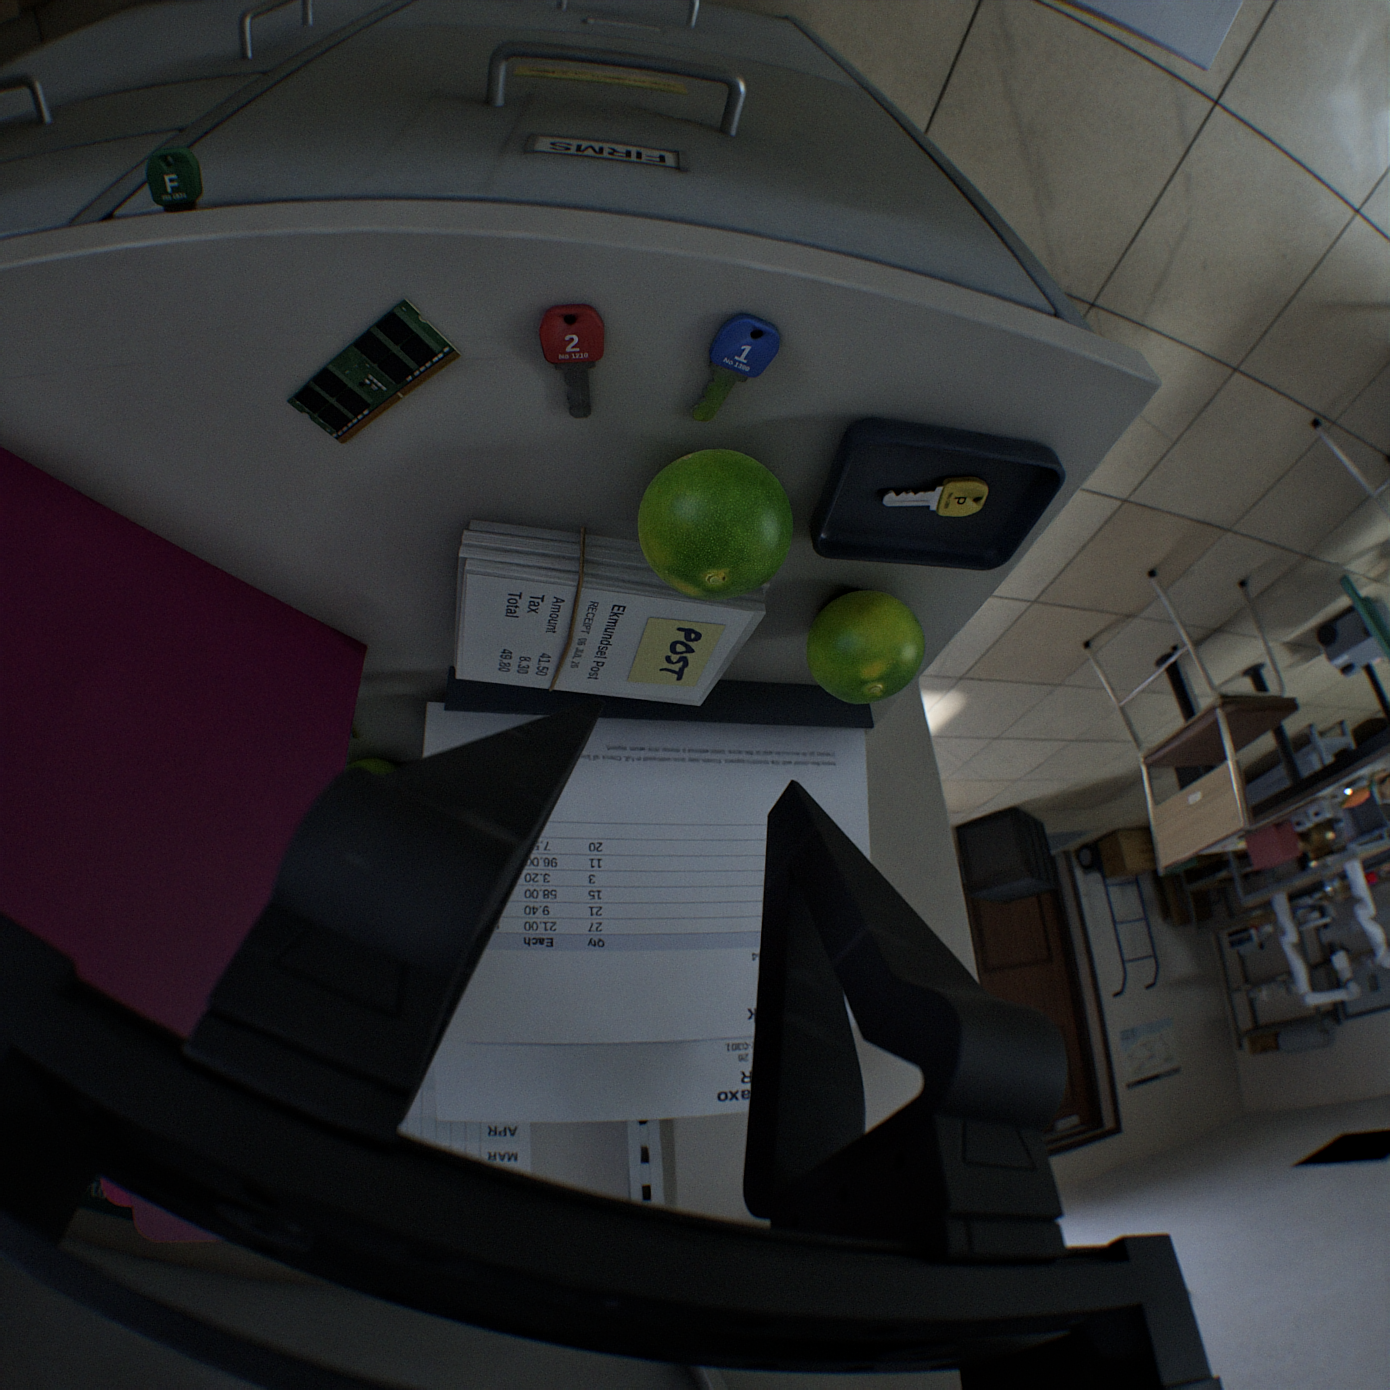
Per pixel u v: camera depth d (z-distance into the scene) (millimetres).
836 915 106
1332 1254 1430
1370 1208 1607
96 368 198
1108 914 4634
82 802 220
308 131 244
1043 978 4495
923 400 258
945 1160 66
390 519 297
